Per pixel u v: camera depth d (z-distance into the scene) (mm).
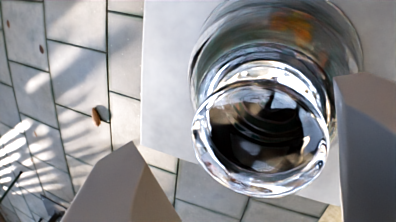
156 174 1611
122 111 1442
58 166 1933
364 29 153
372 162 63
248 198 1493
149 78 219
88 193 73
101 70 1349
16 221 3111
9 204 2861
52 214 2429
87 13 1205
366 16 148
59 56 1389
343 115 76
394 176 53
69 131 1673
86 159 1761
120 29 1200
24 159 2088
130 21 1166
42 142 1849
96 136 1609
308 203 1384
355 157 72
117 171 79
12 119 1853
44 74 1494
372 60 160
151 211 69
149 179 75
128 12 1146
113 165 84
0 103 1813
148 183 73
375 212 68
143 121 244
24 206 2663
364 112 61
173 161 1513
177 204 1700
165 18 190
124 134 1525
